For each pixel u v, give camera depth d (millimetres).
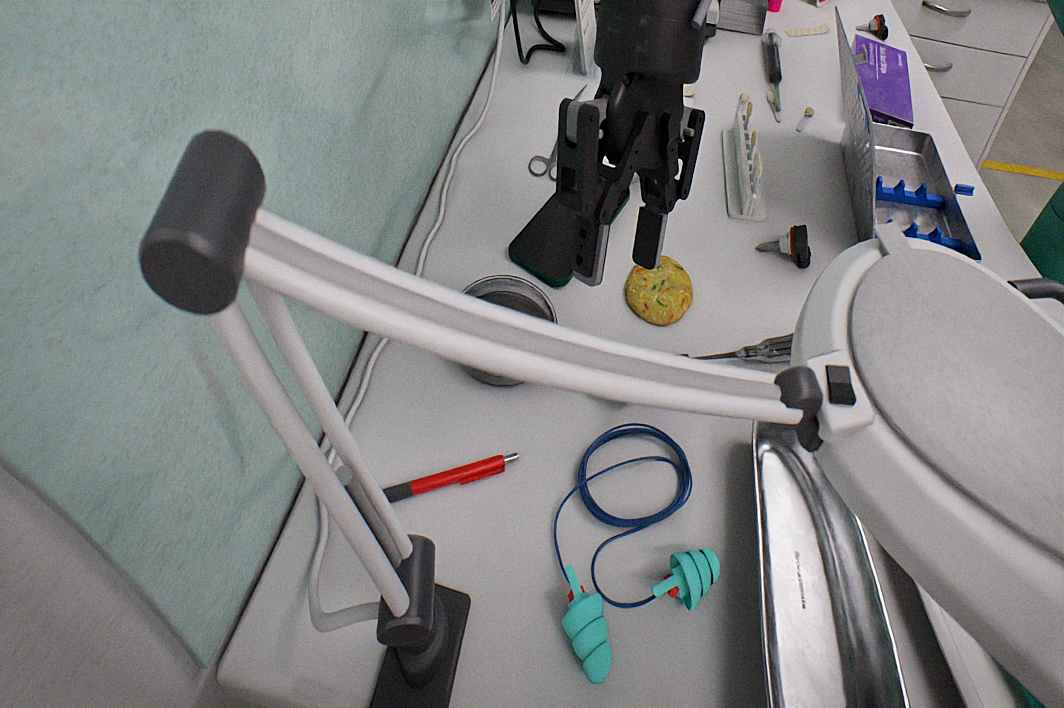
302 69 372
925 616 345
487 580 344
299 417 162
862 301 246
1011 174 2011
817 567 354
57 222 190
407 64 561
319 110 400
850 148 687
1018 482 185
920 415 200
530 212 637
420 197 634
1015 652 171
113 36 206
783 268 578
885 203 646
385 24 500
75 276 199
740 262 587
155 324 240
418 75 593
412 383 466
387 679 301
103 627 249
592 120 354
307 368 178
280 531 372
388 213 546
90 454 217
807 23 985
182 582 279
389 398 452
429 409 448
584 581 347
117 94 211
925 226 613
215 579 302
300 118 375
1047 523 179
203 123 272
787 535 369
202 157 132
